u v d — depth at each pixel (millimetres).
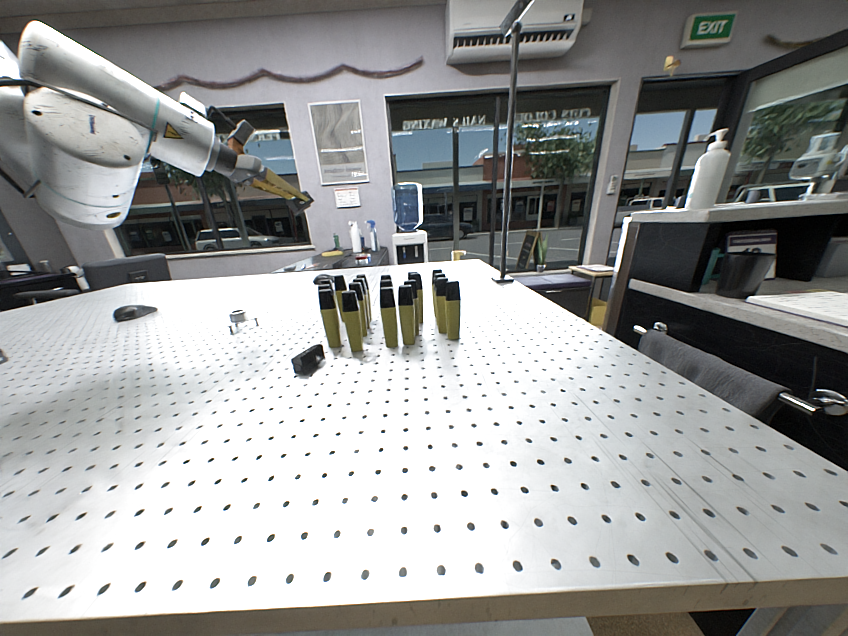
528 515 199
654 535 181
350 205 2496
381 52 2115
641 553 172
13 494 245
